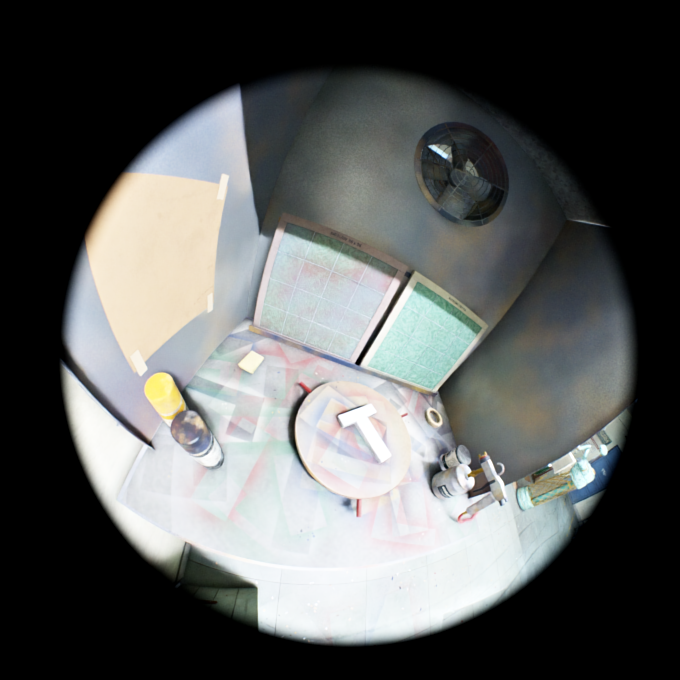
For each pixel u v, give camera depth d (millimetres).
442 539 345
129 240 102
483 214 457
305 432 450
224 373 505
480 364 764
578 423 243
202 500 232
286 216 469
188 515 188
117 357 142
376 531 338
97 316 90
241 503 276
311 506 343
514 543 829
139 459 194
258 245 554
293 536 267
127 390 172
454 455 555
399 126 267
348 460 438
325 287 624
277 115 178
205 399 412
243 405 467
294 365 680
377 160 360
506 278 565
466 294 645
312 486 386
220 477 295
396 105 212
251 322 742
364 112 241
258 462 372
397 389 849
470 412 726
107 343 117
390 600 446
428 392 920
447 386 948
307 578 494
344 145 328
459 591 474
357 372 815
